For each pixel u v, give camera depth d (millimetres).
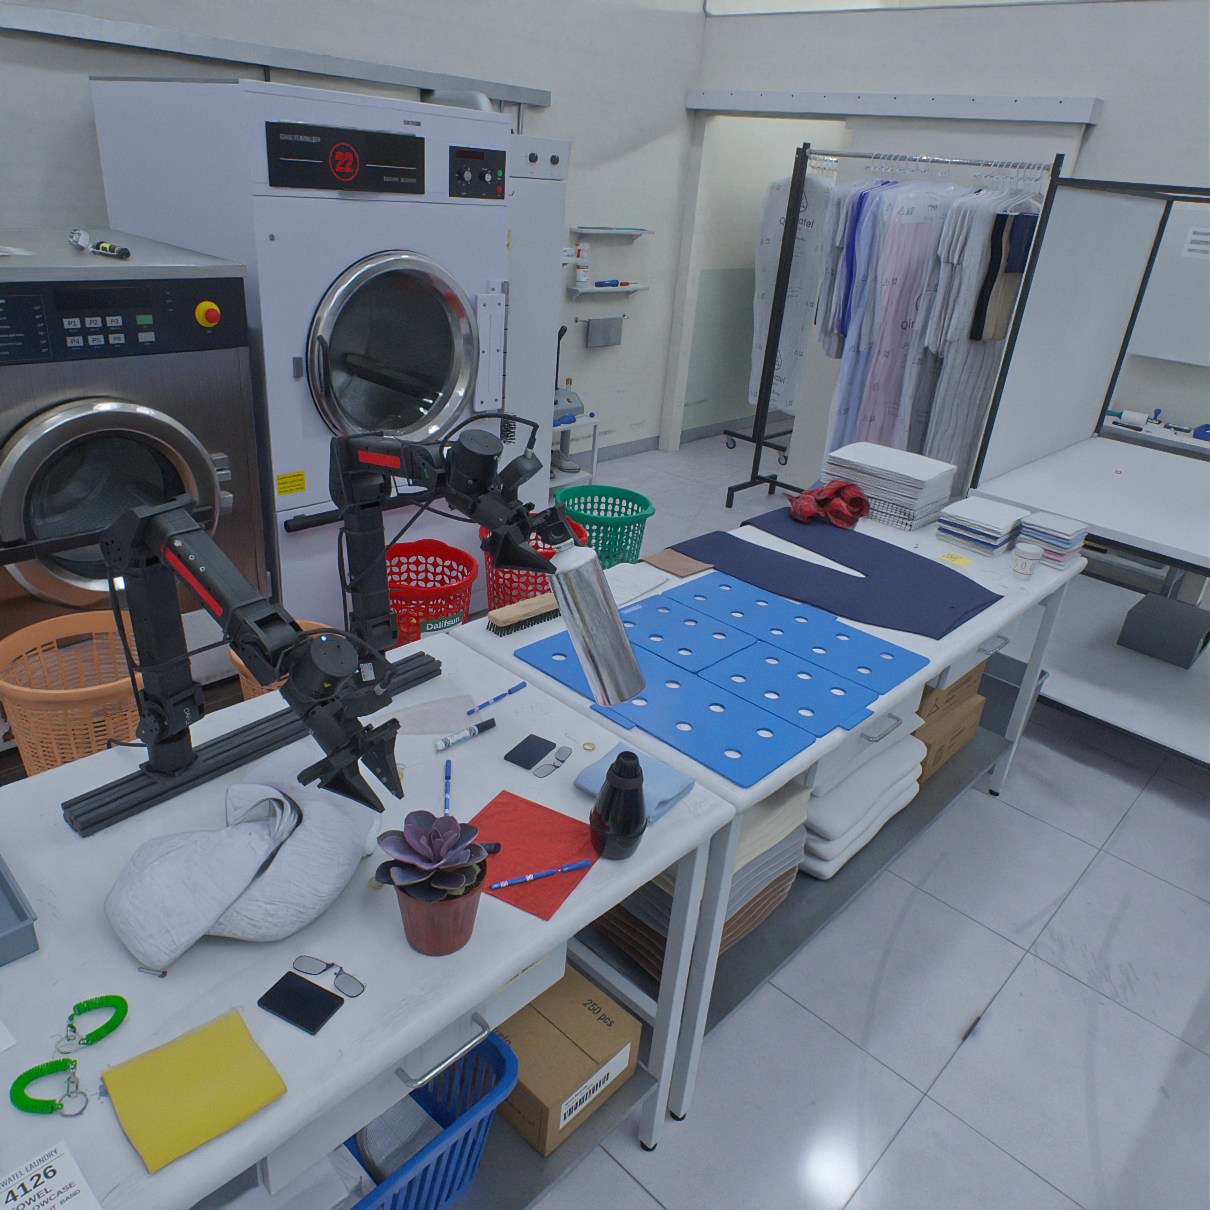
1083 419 3909
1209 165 3935
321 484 3098
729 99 5272
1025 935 2461
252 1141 929
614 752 1553
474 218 3172
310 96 2626
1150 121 4037
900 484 2748
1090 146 4216
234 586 1181
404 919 1146
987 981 2305
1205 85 3875
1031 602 2378
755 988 1948
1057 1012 2234
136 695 1342
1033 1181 1842
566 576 1221
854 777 2337
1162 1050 2158
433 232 3074
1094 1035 2181
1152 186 2616
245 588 1189
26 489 2263
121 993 1072
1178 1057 2144
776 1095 1969
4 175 3215
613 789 1301
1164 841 2881
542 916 1233
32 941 1107
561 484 5222
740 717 1721
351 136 2747
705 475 5995
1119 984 2332
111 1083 958
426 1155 1304
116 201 3232
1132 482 3451
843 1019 2163
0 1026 1019
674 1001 1646
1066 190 2910
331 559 3233
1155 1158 1909
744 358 6849
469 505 1274
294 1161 1046
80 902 1192
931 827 2848
